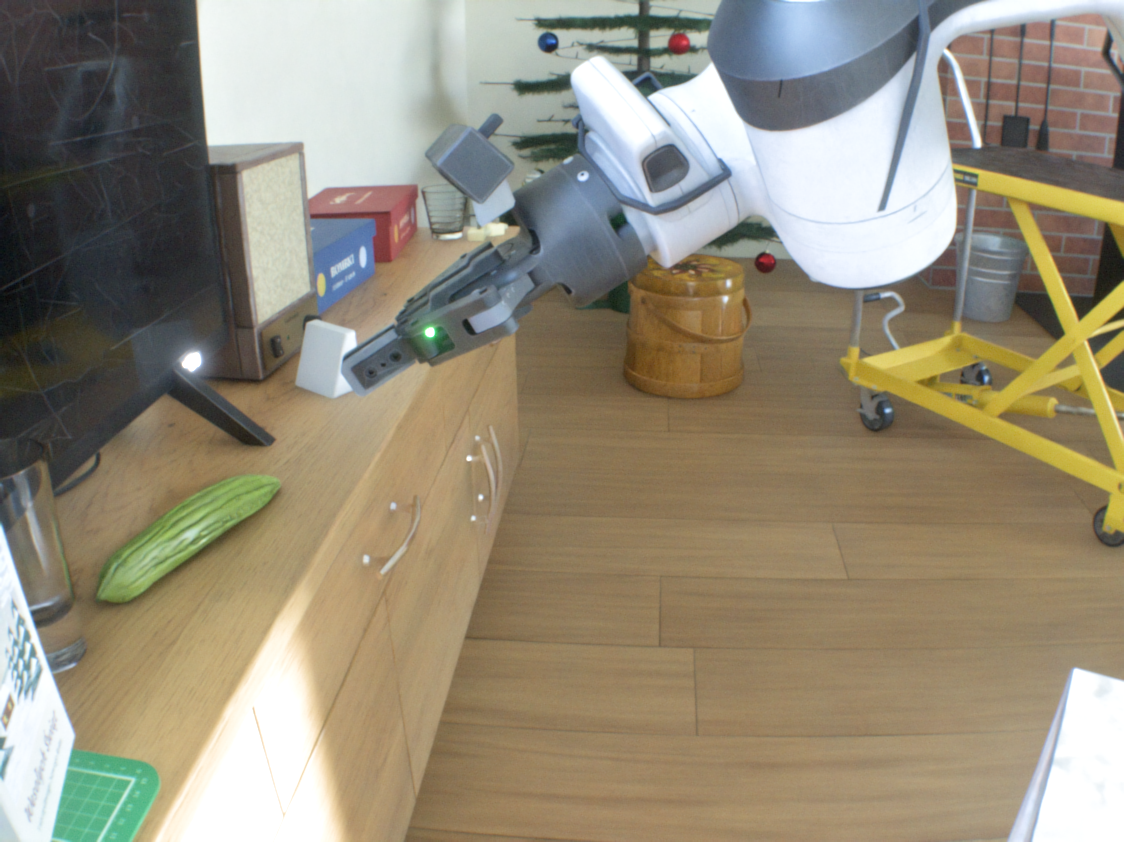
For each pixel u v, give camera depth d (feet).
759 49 1.192
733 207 1.612
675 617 4.726
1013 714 3.914
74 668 1.692
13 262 1.809
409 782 3.156
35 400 1.918
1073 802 1.310
